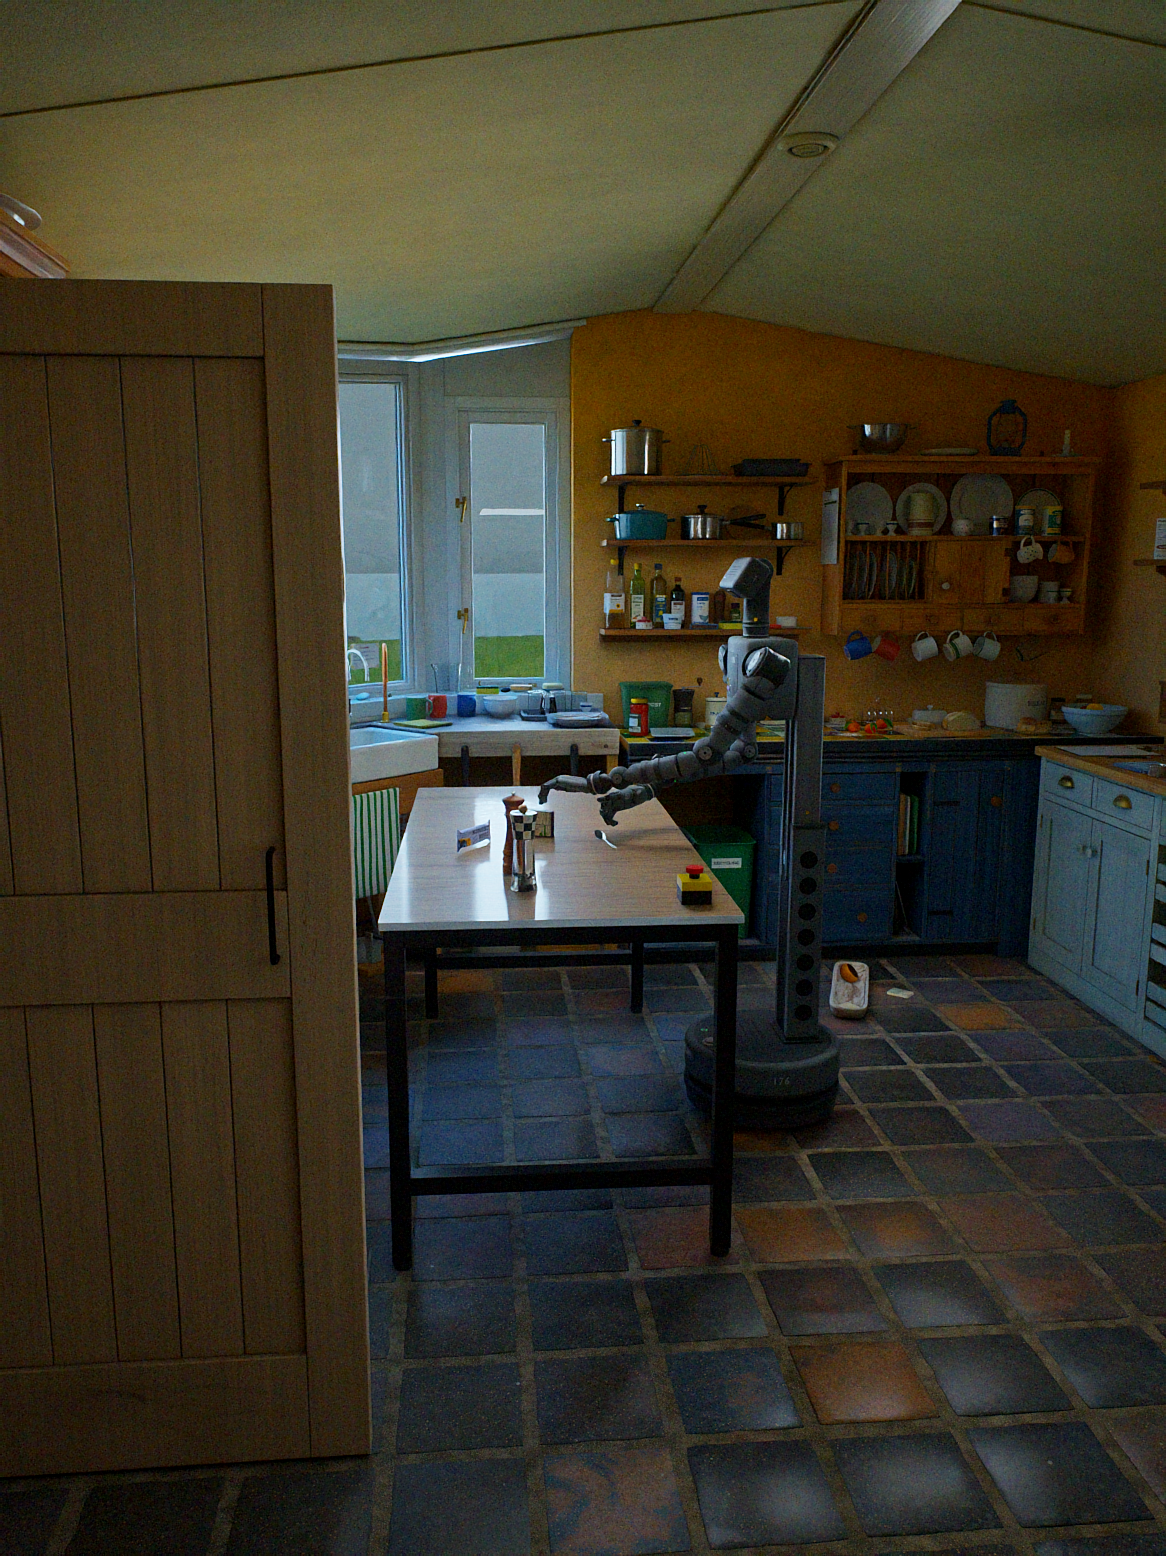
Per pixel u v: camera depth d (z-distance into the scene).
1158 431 4.696
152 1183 1.983
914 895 4.827
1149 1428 2.168
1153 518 4.739
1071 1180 3.049
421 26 2.024
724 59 2.378
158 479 1.793
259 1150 1.990
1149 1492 2.021
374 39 2.044
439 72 2.221
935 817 4.680
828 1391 2.266
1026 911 4.780
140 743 1.858
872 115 2.757
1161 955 3.812
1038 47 2.332
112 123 2.212
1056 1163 3.137
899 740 4.592
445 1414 2.204
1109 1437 2.149
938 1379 2.300
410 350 4.735
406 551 4.963
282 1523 1.952
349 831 1.900
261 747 1.876
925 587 4.936
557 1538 1.922
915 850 4.749
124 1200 1.984
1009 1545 1.909
